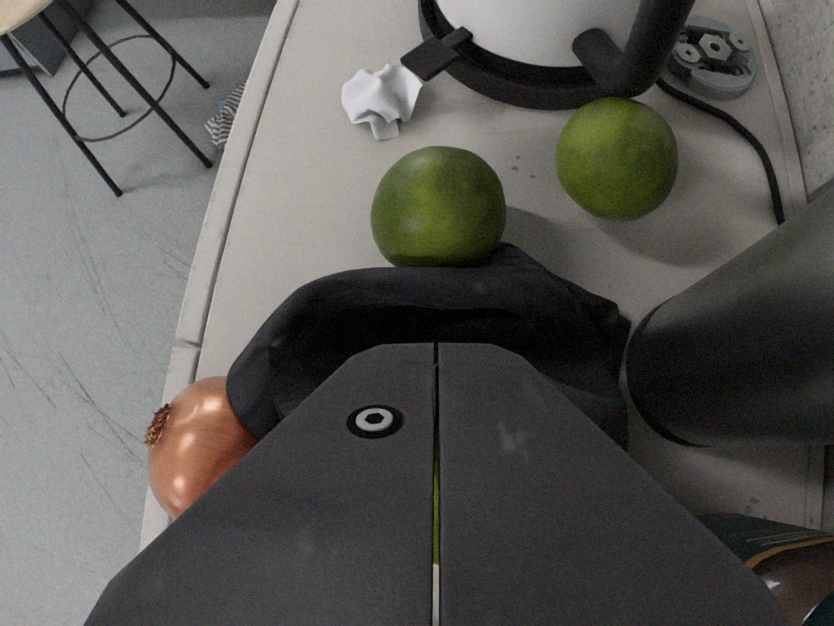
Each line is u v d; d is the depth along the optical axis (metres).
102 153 1.374
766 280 0.143
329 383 0.082
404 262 0.251
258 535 0.051
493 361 0.087
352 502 0.056
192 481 0.197
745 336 0.153
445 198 0.229
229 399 0.216
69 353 1.202
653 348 0.236
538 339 0.253
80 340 1.210
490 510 0.054
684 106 0.320
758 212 0.295
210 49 1.456
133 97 1.427
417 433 0.068
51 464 1.120
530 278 0.237
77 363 1.193
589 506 0.054
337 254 0.303
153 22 1.523
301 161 0.323
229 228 0.313
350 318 0.252
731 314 0.163
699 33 0.322
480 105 0.327
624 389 0.271
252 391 0.215
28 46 1.345
